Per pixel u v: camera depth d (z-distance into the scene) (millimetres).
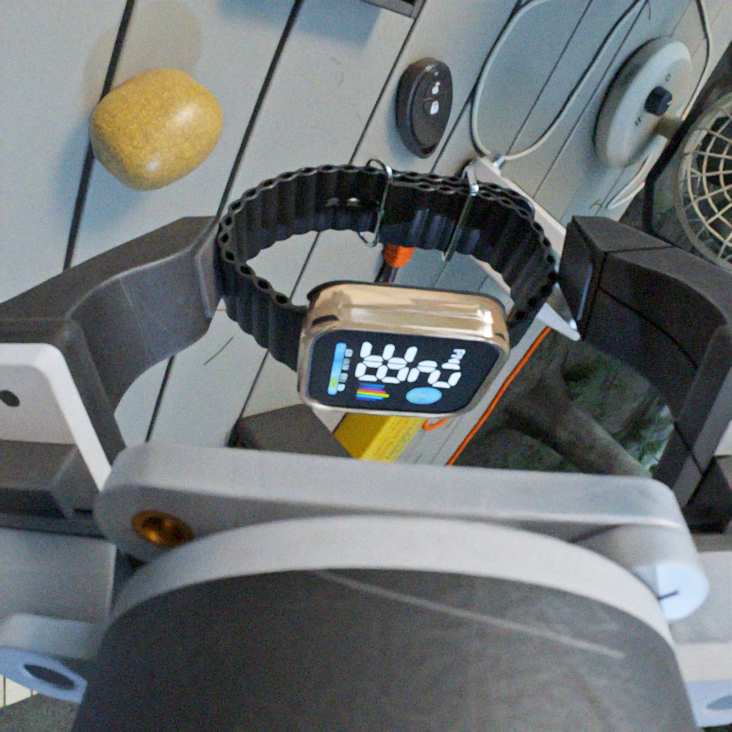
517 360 697
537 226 141
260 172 280
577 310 118
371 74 280
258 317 128
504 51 326
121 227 251
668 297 98
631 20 383
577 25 353
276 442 395
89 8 182
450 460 783
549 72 366
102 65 198
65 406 67
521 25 320
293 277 347
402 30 272
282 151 280
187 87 191
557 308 328
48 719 2300
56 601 58
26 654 51
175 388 345
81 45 189
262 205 140
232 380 376
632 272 102
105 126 187
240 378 380
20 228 220
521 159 416
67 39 184
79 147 214
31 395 65
